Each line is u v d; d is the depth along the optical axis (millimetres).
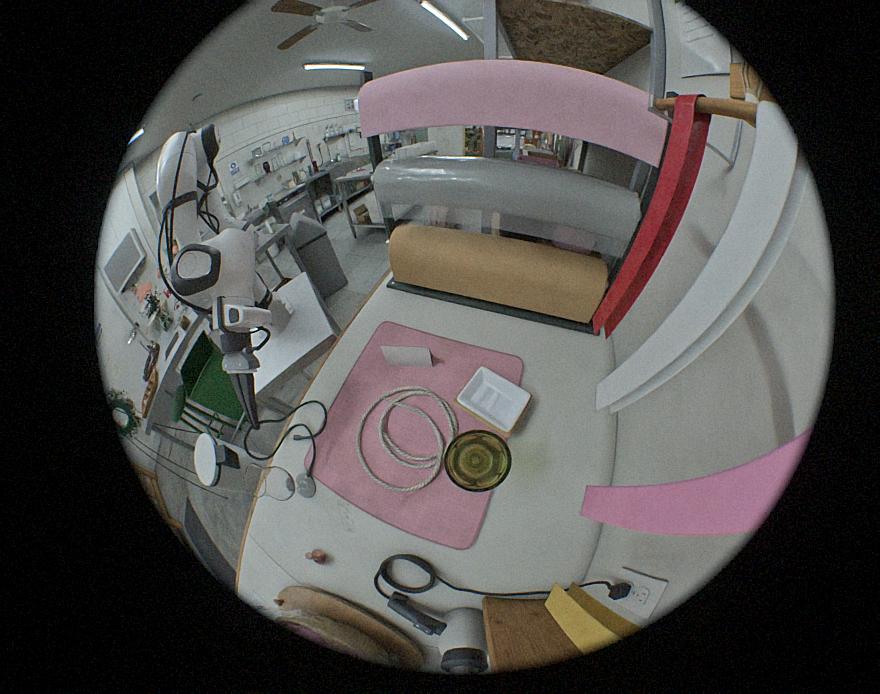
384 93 243
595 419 355
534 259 456
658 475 156
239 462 450
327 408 376
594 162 797
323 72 1398
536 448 331
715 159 111
